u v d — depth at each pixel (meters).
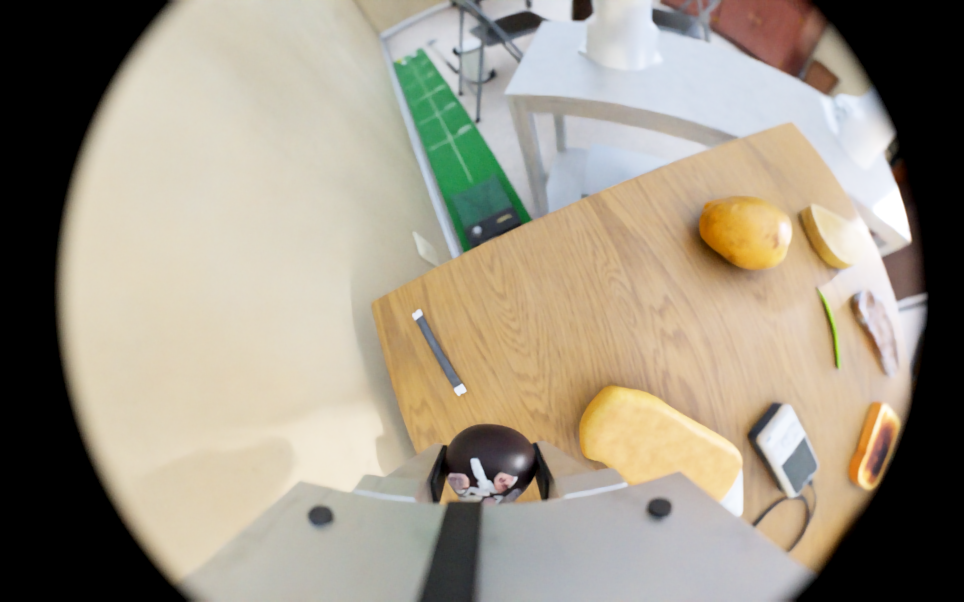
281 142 0.297
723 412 0.195
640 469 0.164
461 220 1.149
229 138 0.195
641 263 0.256
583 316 0.261
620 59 0.359
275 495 0.128
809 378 0.161
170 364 0.097
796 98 0.252
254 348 0.180
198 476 0.081
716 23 0.961
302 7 0.437
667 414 0.169
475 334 0.287
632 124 0.398
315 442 0.197
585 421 0.196
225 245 0.178
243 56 0.211
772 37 0.626
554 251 0.285
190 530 0.052
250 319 0.187
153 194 0.101
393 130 1.018
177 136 0.121
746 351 0.200
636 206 0.270
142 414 0.063
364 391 0.302
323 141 0.424
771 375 0.183
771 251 0.164
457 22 1.849
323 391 0.240
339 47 0.690
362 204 0.508
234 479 0.106
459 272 0.309
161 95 0.090
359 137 0.616
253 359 0.175
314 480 0.171
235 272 0.184
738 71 0.307
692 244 0.243
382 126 0.876
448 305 0.303
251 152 0.232
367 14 1.835
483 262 0.304
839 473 0.100
